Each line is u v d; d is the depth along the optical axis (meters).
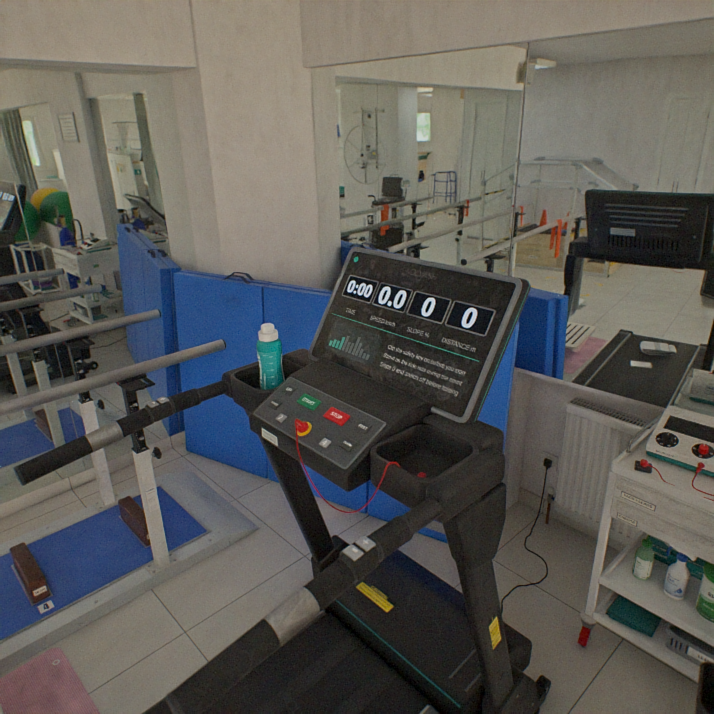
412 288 1.552
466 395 1.353
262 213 3.047
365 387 1.465
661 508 1.776
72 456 1.405
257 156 2.936
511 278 1.357
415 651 1.830
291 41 2.792
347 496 2.895
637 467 1.831
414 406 1.359
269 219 3.069
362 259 1.709
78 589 2.374
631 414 2.346
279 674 1.847
